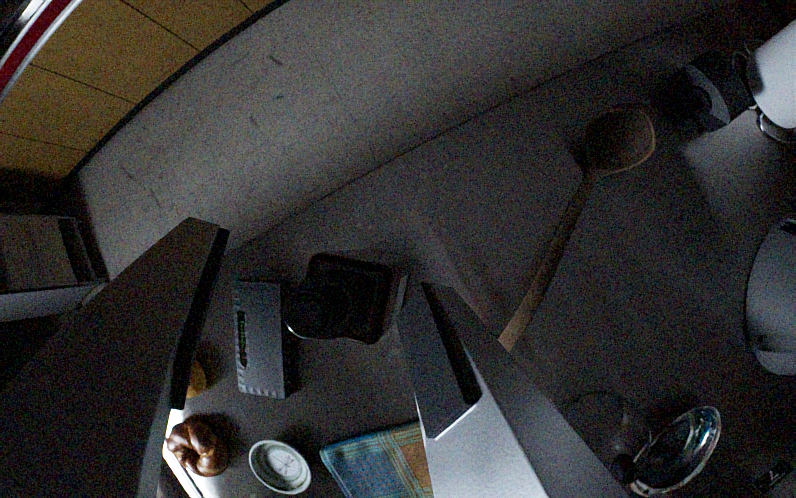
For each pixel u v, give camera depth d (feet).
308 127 4.719
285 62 4.805
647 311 1.231
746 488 0.918
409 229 1.418
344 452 1.408
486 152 1.360
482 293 1.362
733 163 1.145
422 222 1.408
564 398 1.292
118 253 5.431
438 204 1.396
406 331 0.262
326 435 1.485
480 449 0.168
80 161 5.500
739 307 1.138
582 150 1.286
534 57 4.139
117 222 5.440
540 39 4.118
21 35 2.519
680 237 1.204
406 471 1.370
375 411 1.442
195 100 5.116
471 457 0.171
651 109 1.224
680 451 1.159
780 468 0.840
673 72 1.196
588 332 1.279
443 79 4.369
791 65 0.775
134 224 5.347
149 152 5.297
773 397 1.067
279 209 4.791
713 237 1.171
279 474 1.503
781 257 0.980
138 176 5.341
